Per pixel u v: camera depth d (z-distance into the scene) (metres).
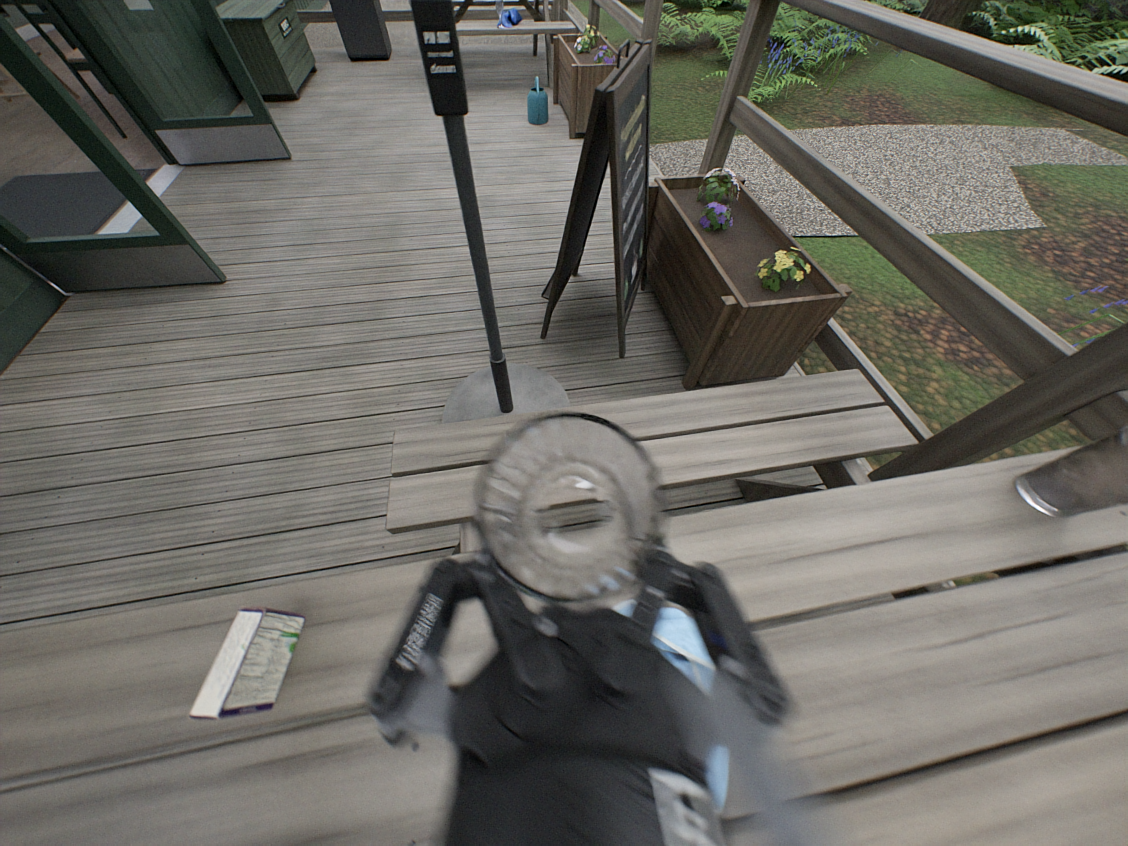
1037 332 0.823
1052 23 3.933
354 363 1.616
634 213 1.411
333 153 2.795
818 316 1.278
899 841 0.330
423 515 0.787
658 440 0.902
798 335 1.348
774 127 1.481
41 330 1.697
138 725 0.365
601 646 0.131
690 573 0.164
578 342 1.712
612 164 1.045
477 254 0.852
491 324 1.032
